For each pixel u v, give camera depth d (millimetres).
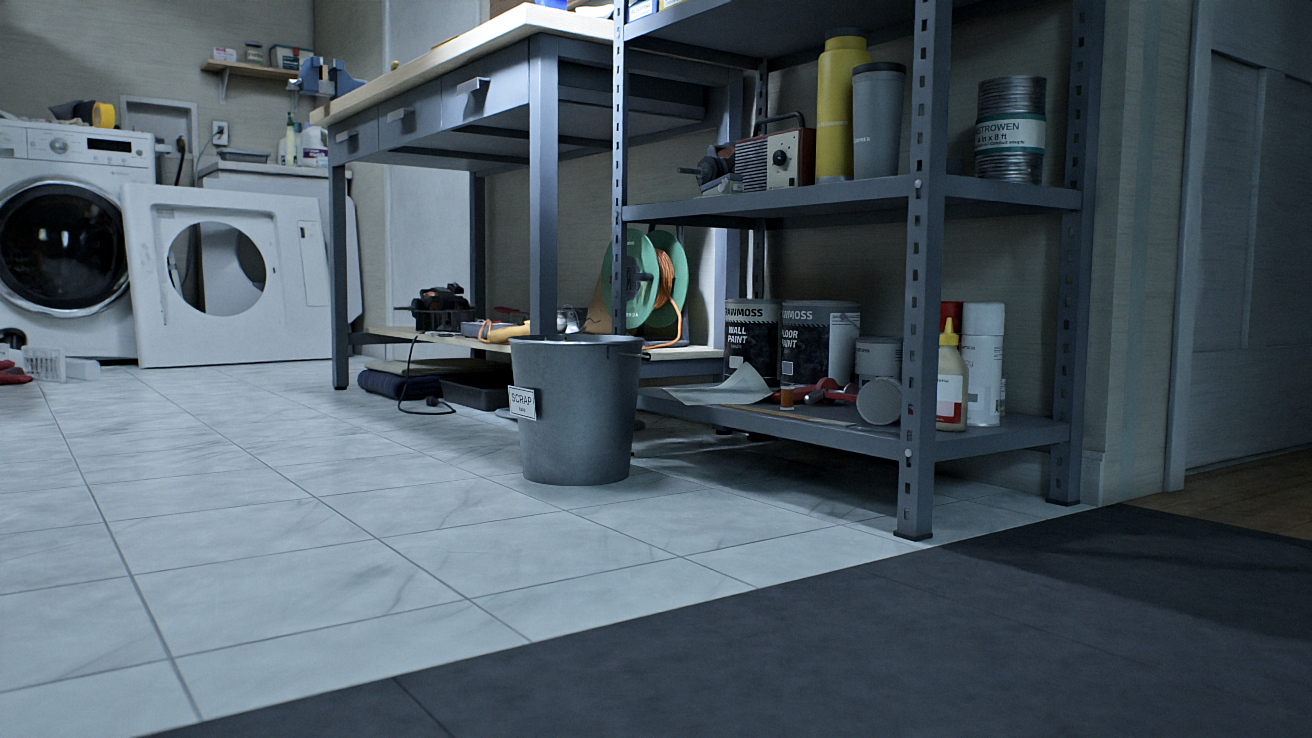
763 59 2106
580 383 1635
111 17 4515
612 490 1637
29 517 1407
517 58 1954
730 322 2005
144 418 2425
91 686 825
